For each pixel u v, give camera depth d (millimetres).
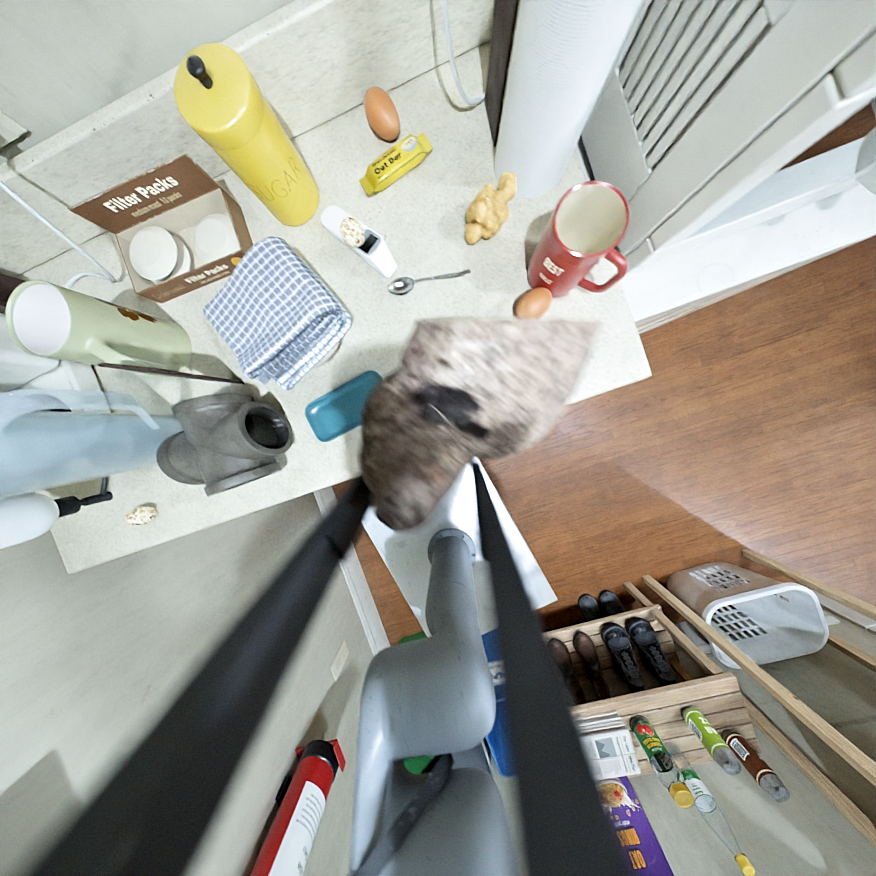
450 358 76
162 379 389
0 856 327
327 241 356
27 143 295
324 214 335
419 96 335
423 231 344
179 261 357
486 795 211
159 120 293
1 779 343
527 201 331
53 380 367
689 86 232
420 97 335
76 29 240
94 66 262
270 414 353
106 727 435
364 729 241
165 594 567
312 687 838
